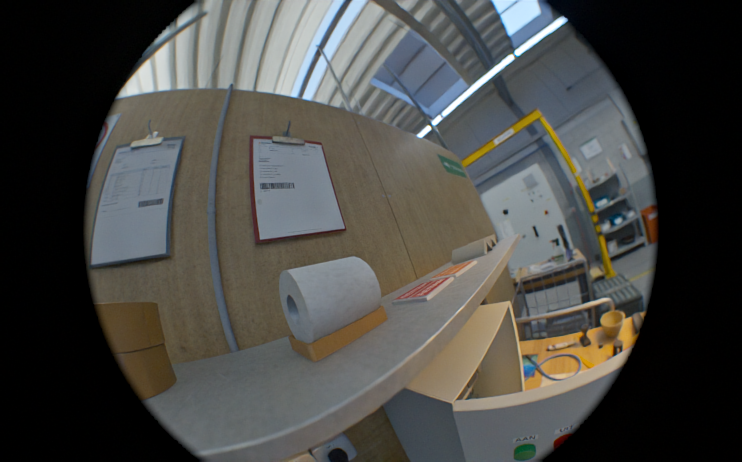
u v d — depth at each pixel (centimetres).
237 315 26.0
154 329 8.9
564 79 147.5
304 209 41.1
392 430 30.1
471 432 10.6
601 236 129.2
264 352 20.1
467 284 24.9
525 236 241.7
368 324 20.4
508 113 264.8
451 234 80.0
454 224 85.8
